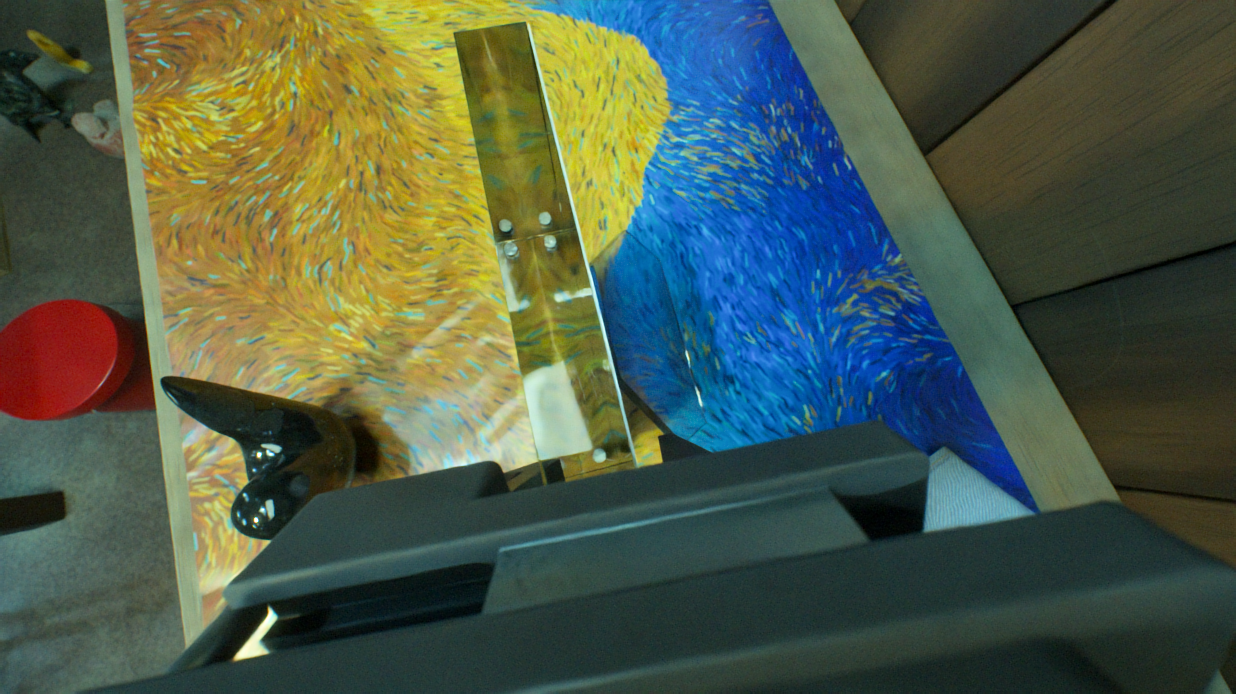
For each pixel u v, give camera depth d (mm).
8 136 1275
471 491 54
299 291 269
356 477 246
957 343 282
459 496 54
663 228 291
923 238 299
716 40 329
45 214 1225
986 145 277
